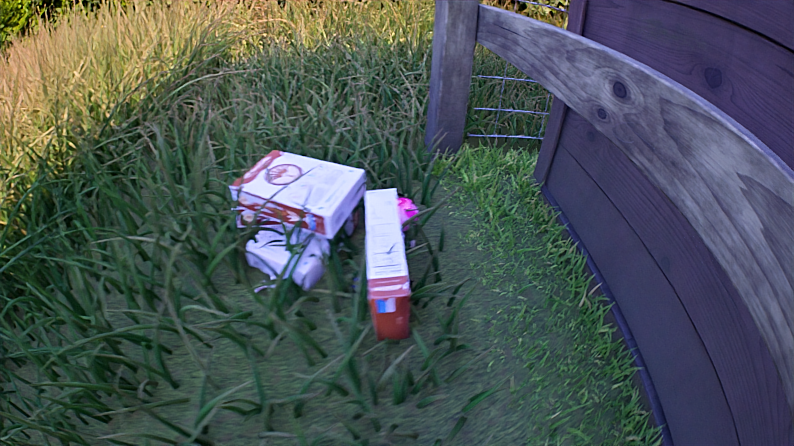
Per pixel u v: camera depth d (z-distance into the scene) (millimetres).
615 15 407
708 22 207
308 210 461
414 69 1301
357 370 357
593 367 339
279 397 352
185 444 224
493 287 504
